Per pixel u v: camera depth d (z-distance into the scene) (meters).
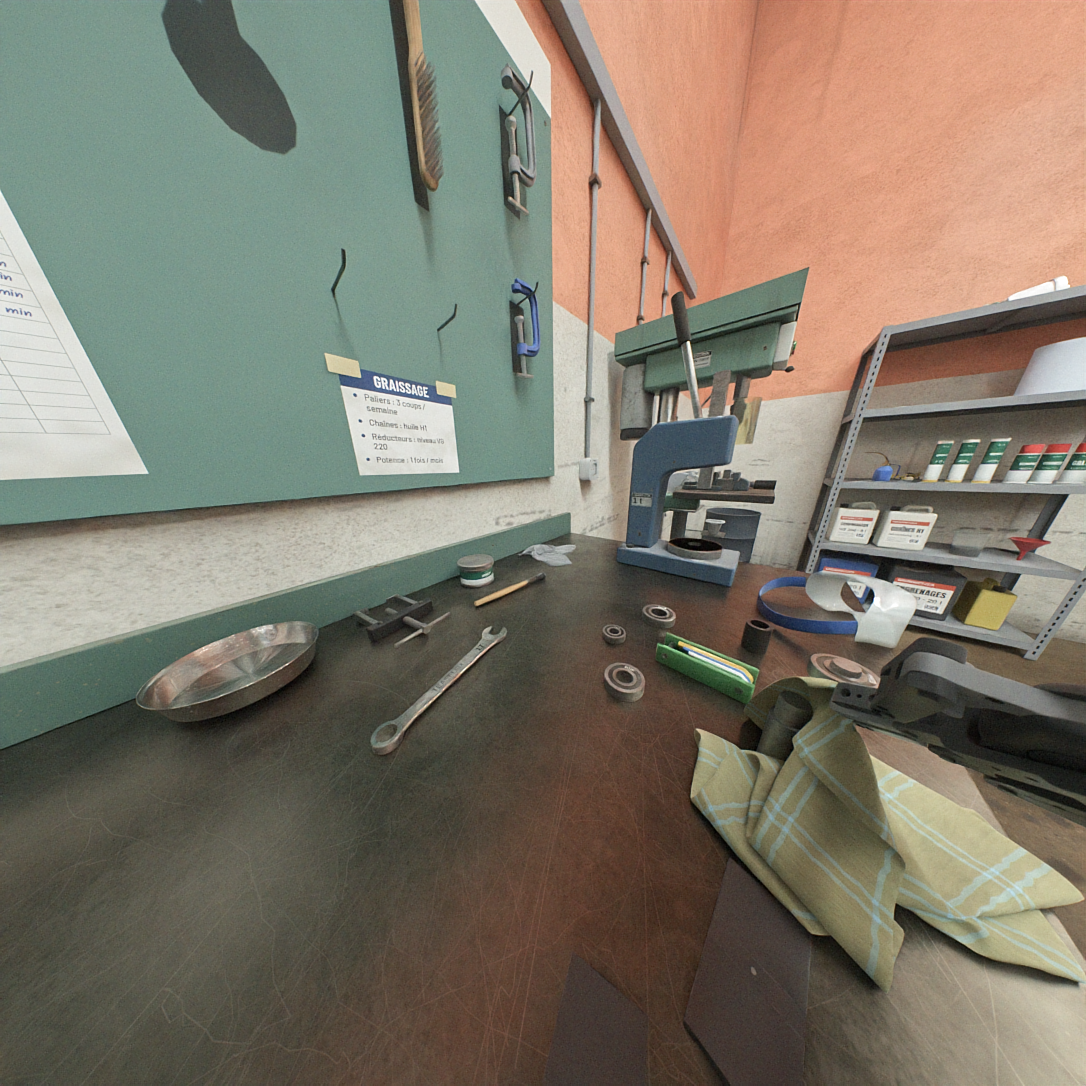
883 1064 0.118
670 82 1.038
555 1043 0.122
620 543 0.870
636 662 0.356
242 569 0.385
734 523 2.069
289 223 0.346
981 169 1.441
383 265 0.430
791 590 0.537
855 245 1.749
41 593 0.276
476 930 0.155
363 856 0.185
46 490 0.258
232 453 0.344
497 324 0.612
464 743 0.259
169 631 0.330
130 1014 0.133
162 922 0.160
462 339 0.554
